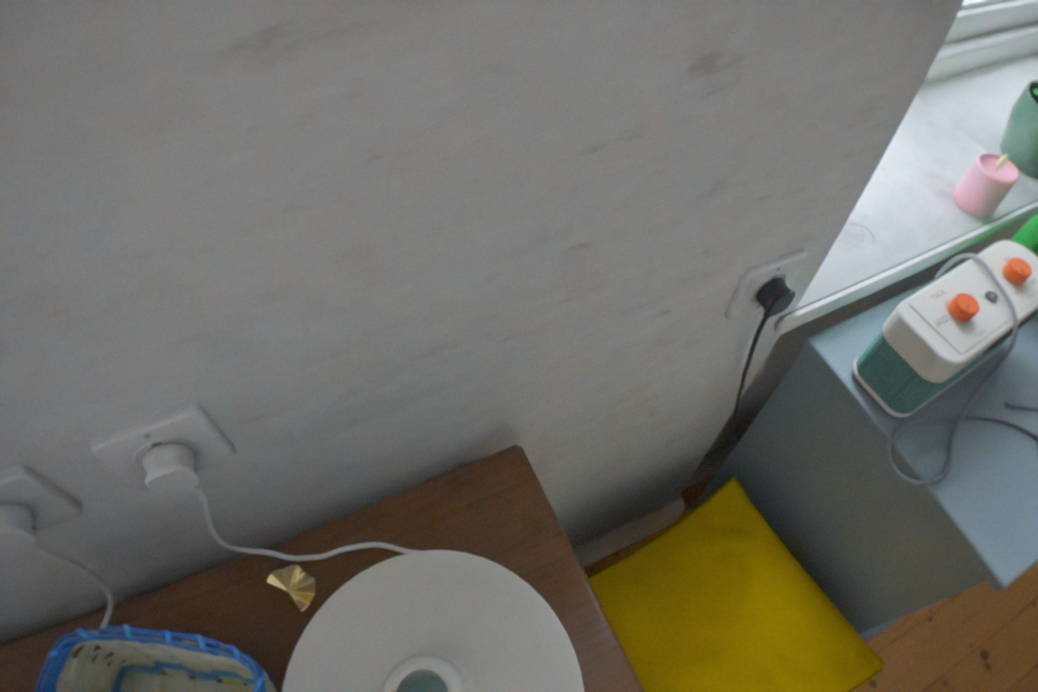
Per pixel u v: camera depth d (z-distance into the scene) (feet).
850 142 1.770
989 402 2.468
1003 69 3.722
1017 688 3.873
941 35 1.555
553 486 3.000
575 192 1.431
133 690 1.685
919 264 2.735
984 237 2.884
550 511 2.053
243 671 1.639
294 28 0.890
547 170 1.338
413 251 1.354
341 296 1.366
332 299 1.361
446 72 1.055
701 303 2.154
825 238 2.187
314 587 1.904
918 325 2.176
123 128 0.887
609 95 1.249
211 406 1.463
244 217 1.104
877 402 2.486
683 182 1.577
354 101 1.023
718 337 2.452
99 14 0.757
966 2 3.391
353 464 1.979
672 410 2.888
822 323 3.492
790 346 3.548
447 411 1.974
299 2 0.864
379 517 2.048
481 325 1.684
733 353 2.660
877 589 2.786
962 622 4.198
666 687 2.694
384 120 1.075
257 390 1.491
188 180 1.001
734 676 2.720
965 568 2.229
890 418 2.441
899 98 1.702
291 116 0.995
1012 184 2.709
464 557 1.210
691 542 3.094
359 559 1.967
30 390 1.179
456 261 1.439
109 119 0.867
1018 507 2.192
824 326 3.548
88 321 1.121
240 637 1.823
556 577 1.927
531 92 1.162
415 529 2.023
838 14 1.336
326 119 1.027
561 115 1.236
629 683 1.741
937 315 2.196
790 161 1.711
